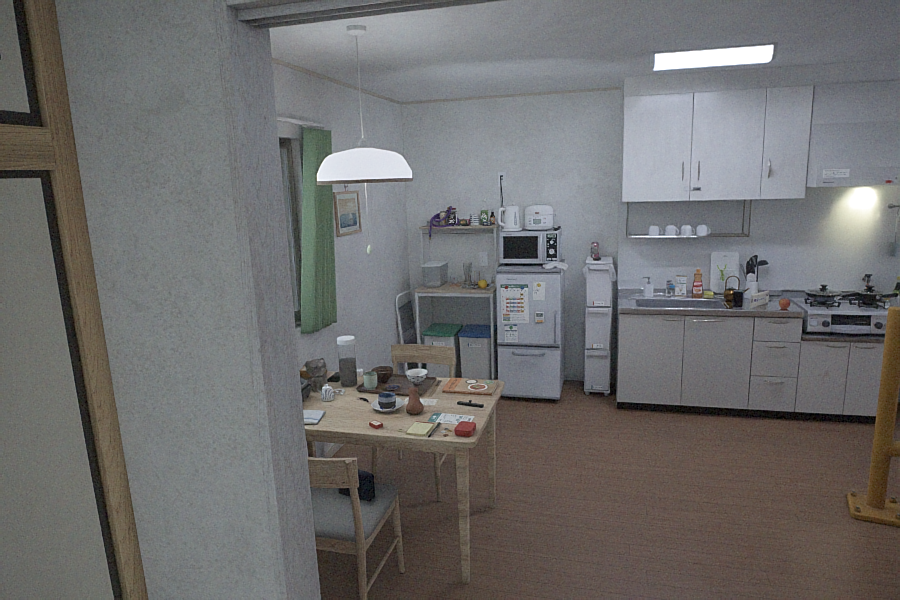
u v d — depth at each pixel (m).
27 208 0.901
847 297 3.820
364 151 2.486
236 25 0.865
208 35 0.866
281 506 1.015
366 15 0.876
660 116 4.021
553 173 4.758
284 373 1.018
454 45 2.920
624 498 3.187
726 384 4.111
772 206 4.283
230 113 0.874
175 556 1.100
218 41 0.855
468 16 2.404
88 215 0.990
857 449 3.623
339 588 2.555
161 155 0.929
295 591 1.066
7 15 0.860
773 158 3.892
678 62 3.198
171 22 0.877
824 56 3.482
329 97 3.687
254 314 0.934
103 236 0.991
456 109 4.855
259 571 1.053
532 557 2.720
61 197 0.944
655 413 4.301
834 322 3.866
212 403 1.002
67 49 0.934
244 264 0.920
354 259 4.106
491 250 5.022
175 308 0.982
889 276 4.175
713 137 3.961
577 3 2.270
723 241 4.419
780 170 3.896
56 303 0.953
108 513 1.060
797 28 2.767
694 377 4.159
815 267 4.290
